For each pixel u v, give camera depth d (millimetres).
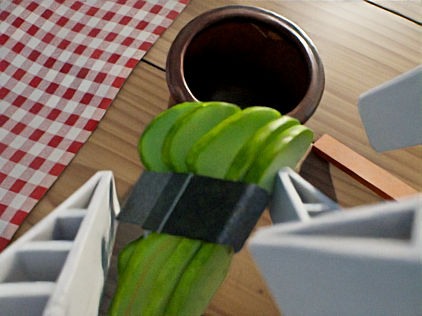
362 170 235
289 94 211
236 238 92
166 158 93
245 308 218
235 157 91
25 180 234
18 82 259
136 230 230
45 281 77
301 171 251
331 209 82
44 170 238
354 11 302
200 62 213
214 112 98
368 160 239
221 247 90
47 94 257
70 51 270
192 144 96
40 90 258
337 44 289
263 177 91
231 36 198
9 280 71
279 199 96
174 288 89
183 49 175
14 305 63
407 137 92
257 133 93
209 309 217
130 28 280
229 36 198
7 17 275
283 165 100
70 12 282
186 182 89
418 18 304
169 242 92
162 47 279
